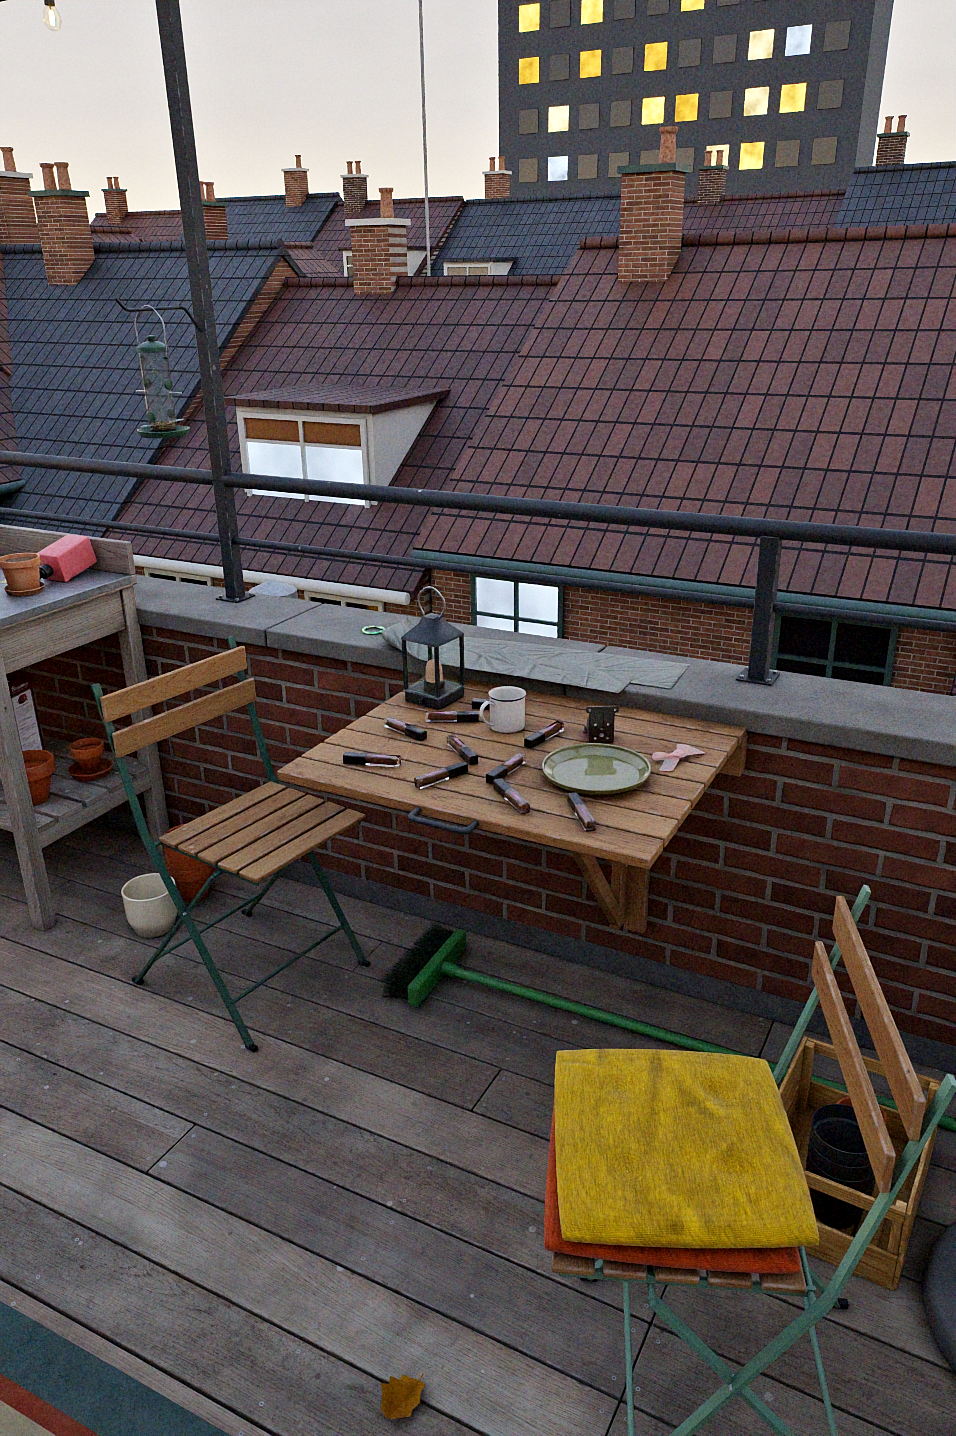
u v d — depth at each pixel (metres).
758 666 2.390
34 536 3.067
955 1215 2.010
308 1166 2.138
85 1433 1.662
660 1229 1.339
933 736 2.108
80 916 2.977
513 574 2.611
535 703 2.407
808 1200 1.383
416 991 2.553
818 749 2.232
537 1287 1.879
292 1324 1.824
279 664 2.857
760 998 2.519
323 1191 2.079
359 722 2.325
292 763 2.140
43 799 2.949
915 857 2.218
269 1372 1.747
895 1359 1.753
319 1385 1.726
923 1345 1.775
